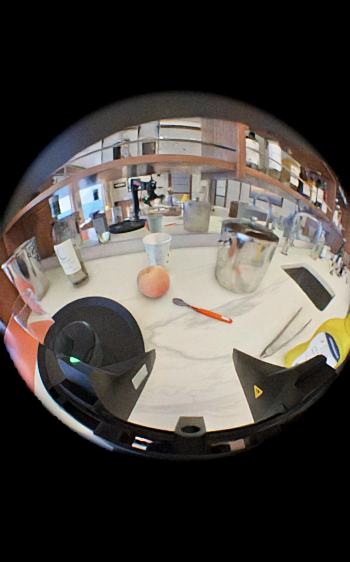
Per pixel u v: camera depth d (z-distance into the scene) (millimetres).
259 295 321
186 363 194
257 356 190
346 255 482
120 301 305
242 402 122
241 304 299
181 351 213
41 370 95
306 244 664
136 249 492
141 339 208
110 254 479
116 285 351
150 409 122
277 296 313
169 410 123
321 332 94
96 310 271
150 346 219
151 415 112
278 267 438
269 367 52
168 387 158
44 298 280
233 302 305
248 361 68
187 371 182
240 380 72
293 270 512
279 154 211
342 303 227
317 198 343
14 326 137
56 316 221
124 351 201
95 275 387
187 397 143
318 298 417
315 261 524
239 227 250
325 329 87
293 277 557
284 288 339
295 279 580
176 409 125
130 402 54
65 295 304
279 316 258
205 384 161
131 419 99
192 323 262
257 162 249
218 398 137
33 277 226
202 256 480
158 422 102
